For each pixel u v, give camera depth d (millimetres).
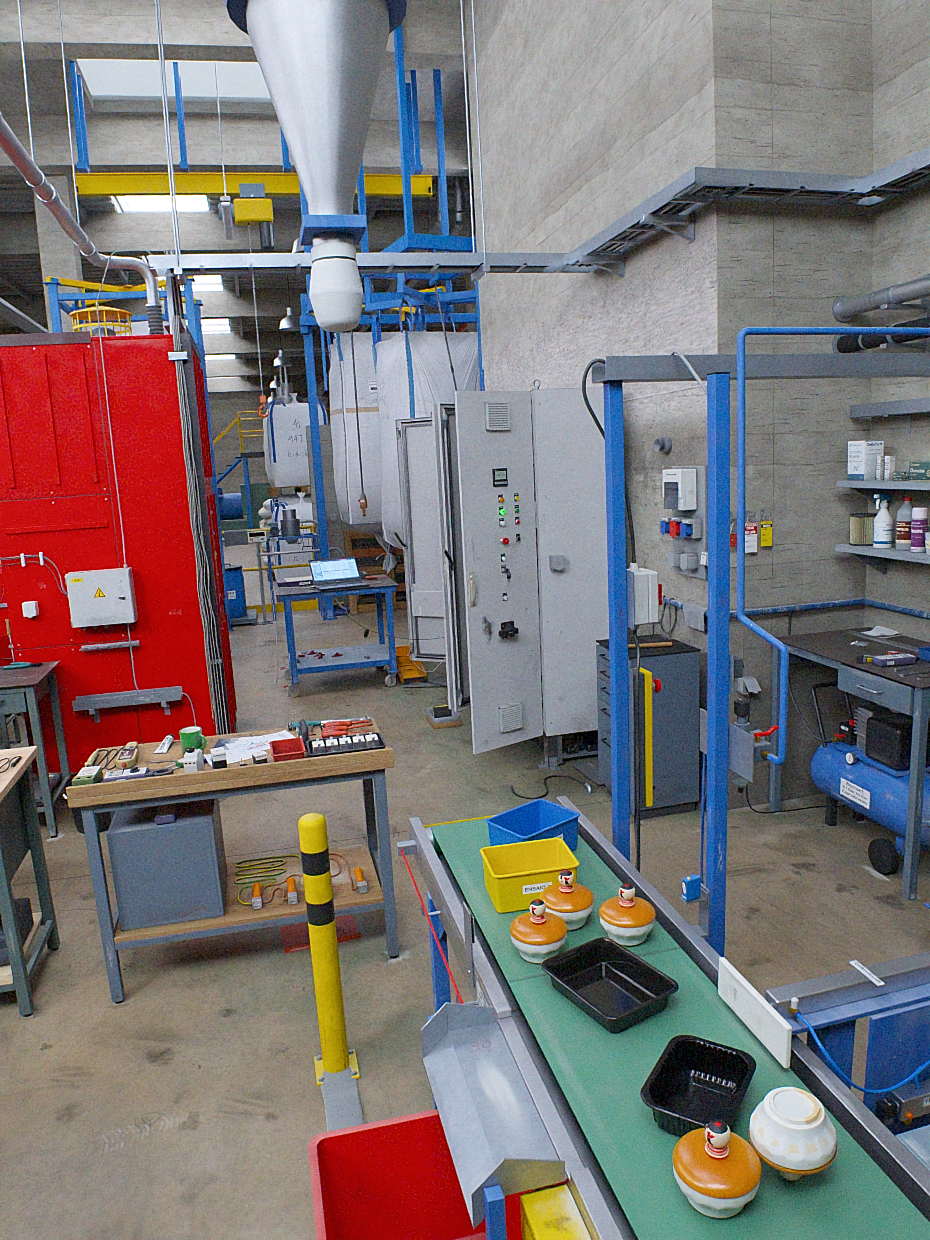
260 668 8078
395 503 8469
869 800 3697
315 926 2463
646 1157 1229
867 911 3305
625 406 4942
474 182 7526
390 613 7045
